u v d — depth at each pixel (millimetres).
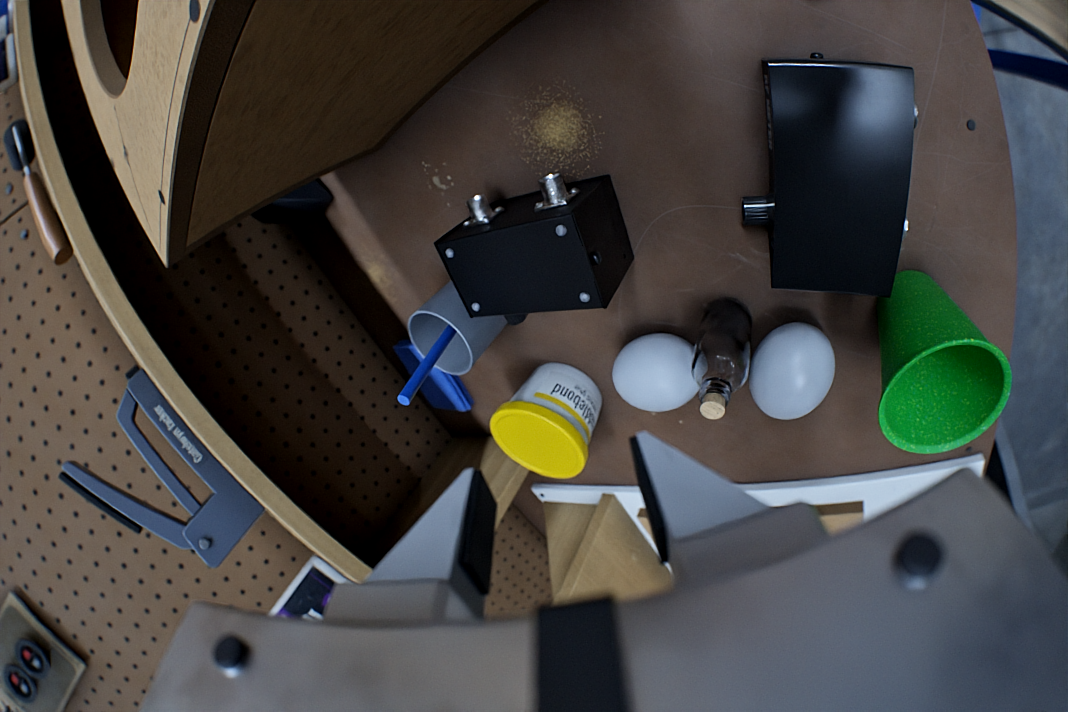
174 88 86
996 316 184
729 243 267
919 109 153
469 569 73
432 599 59
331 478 467
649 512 76
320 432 470
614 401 418
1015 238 151
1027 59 229
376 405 541
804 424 327
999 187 143
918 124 158
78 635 157
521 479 477
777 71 134
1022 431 842
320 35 115
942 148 156
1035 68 217
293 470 431
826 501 354
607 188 268
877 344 252
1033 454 839
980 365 152
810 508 56
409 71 210
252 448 398
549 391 382
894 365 167
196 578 301
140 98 100
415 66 208
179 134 102
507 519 676
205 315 380
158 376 209
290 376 454
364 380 534
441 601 59
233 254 416
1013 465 607
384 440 538
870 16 137
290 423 442
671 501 71
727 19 180
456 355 377
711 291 296
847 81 122
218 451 234
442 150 321
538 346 416
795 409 249
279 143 181
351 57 148
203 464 270
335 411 492
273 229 462
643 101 234
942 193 171
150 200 150
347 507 473
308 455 451
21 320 191
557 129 270
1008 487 585
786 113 143
